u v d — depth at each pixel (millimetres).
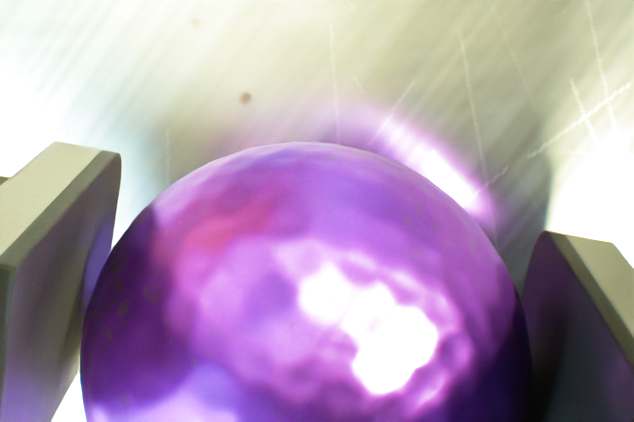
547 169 111
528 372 87
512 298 87
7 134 123
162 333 81
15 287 70
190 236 84
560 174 111
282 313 77
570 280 87
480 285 83
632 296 82
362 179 86
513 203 112
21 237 75
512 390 83
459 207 92
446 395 77
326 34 115
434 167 113
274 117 116
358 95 114
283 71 116
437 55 112
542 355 91
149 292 84
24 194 84
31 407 82
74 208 85
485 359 80
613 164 109
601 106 109
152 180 120
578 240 95
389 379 76
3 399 72
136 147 120
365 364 76
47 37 121
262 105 117
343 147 95
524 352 86
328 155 90
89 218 93
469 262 84
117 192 106
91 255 97
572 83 110
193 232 84
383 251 80
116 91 120
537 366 92
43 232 77
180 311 81
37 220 79
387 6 113
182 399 78
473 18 111
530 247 112
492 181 112
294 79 116
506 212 112
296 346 76
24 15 121
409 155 114
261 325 77
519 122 111
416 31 113
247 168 89
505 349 82
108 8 119
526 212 112
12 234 75
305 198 84
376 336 77
